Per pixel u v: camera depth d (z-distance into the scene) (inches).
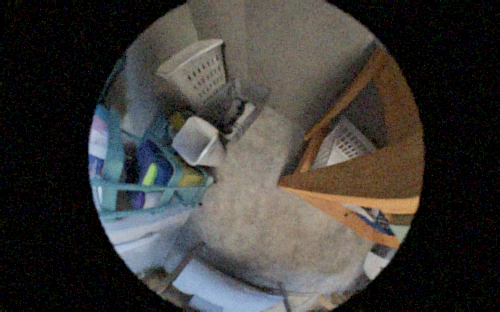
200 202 27.64
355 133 16.61
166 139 29.59
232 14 9.12
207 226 27.03
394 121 3.34
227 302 11.79
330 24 4.96
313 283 19.82
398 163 2.09
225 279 15.44
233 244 25.83
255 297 13.31
